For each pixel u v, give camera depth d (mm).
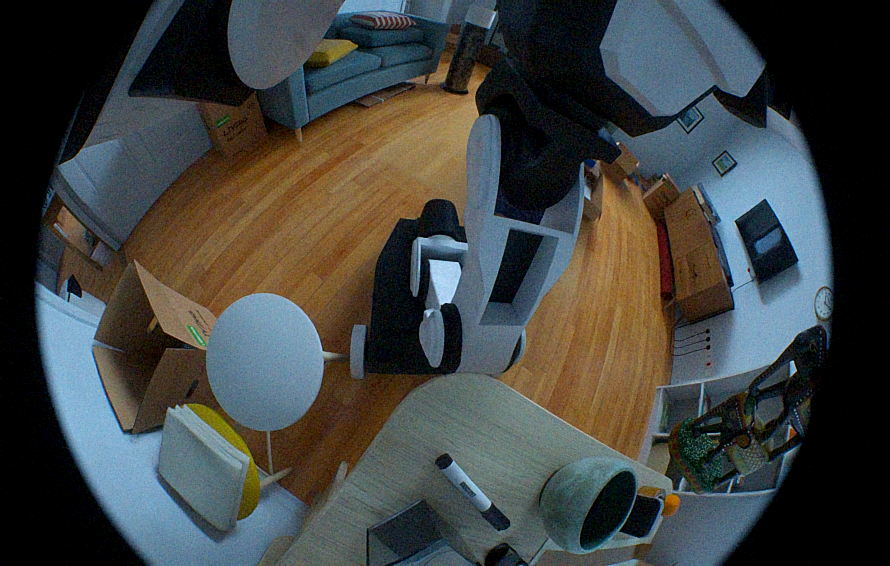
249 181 1044
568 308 1235
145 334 422
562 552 165
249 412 374
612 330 1274
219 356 394
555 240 302
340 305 951
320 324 902
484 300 323
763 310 543
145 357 427
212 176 991
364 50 1171
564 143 204
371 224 1124
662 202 2042
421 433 214
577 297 1283
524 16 109
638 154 2512
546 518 157
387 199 1201
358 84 1199
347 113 1424
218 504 217
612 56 87
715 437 500
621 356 1223
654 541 418
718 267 962
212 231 892
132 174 508
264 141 1172
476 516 185
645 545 153
